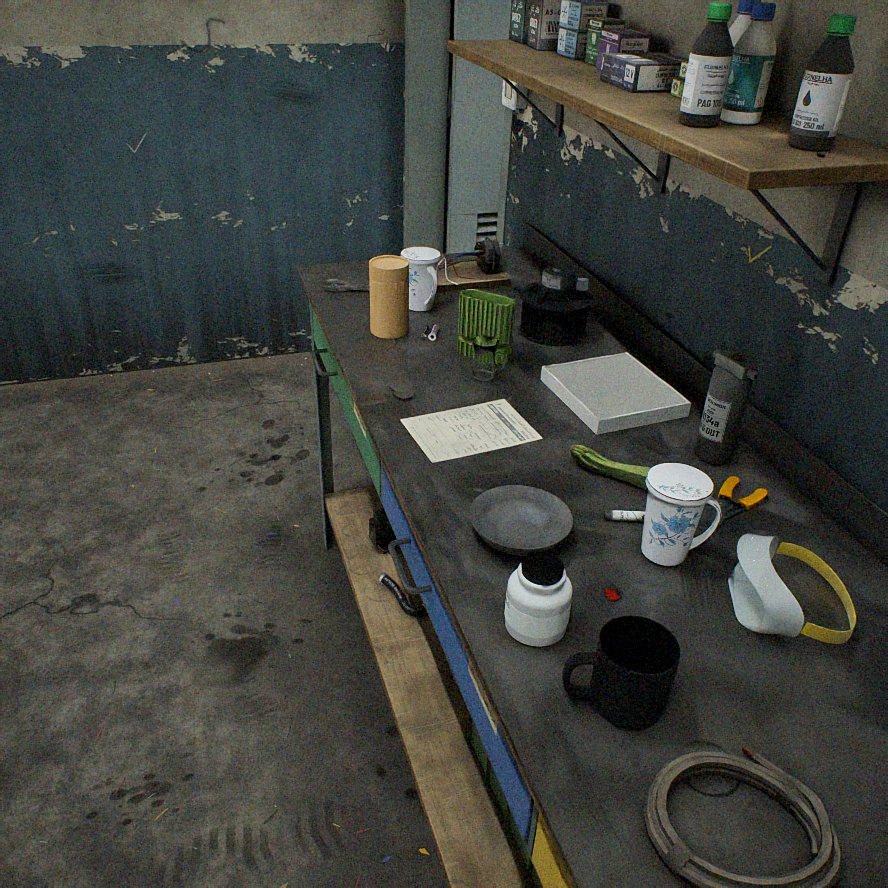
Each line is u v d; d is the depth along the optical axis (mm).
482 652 1010
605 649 956
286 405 3264
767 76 1146
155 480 2814
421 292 1835
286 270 3432
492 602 1084
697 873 764
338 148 3232
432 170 3301
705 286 1508
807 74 1024
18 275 3125
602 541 1196
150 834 1743
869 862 797
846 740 916
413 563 1369
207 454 2957
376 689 2085
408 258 1792
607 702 913
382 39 3069
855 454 1214
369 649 2198
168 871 1678
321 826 1769
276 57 2993
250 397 3309
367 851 1725
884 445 1160
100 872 1672
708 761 860
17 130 2870
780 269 1312
